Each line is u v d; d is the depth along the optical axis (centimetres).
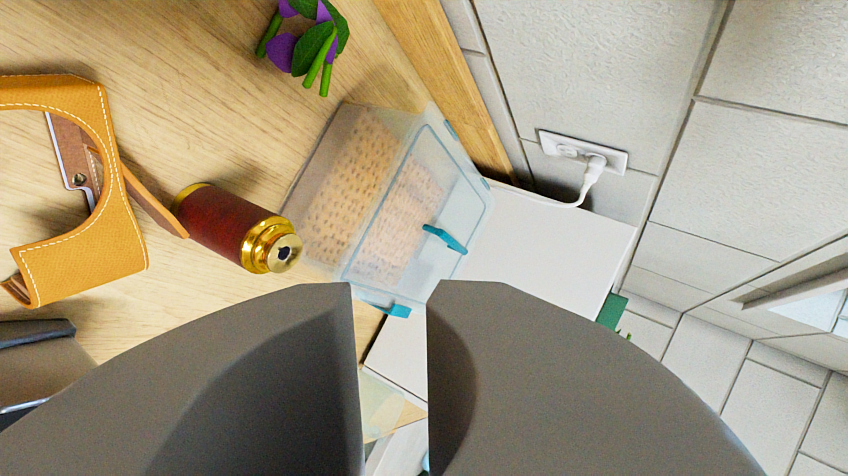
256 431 6.1
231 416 5.5
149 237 34.7
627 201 71.3
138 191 29.3
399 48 51.1
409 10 43.0
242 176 39.8
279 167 43.0
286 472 6.9
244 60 35.5
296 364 6.9
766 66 32.8
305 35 36.6
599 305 63.4
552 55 42.9
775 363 134.1
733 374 136.9
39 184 27.3
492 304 7.8
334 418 8.2
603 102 46.9
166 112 32.0
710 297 108.7
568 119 53.8
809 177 43.6
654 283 121.4
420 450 134.7
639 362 5.3
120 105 29.3
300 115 42.6
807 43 29.4
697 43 33.5
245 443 5.8
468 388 5.8
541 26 39.5
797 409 129.6
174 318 39.7
